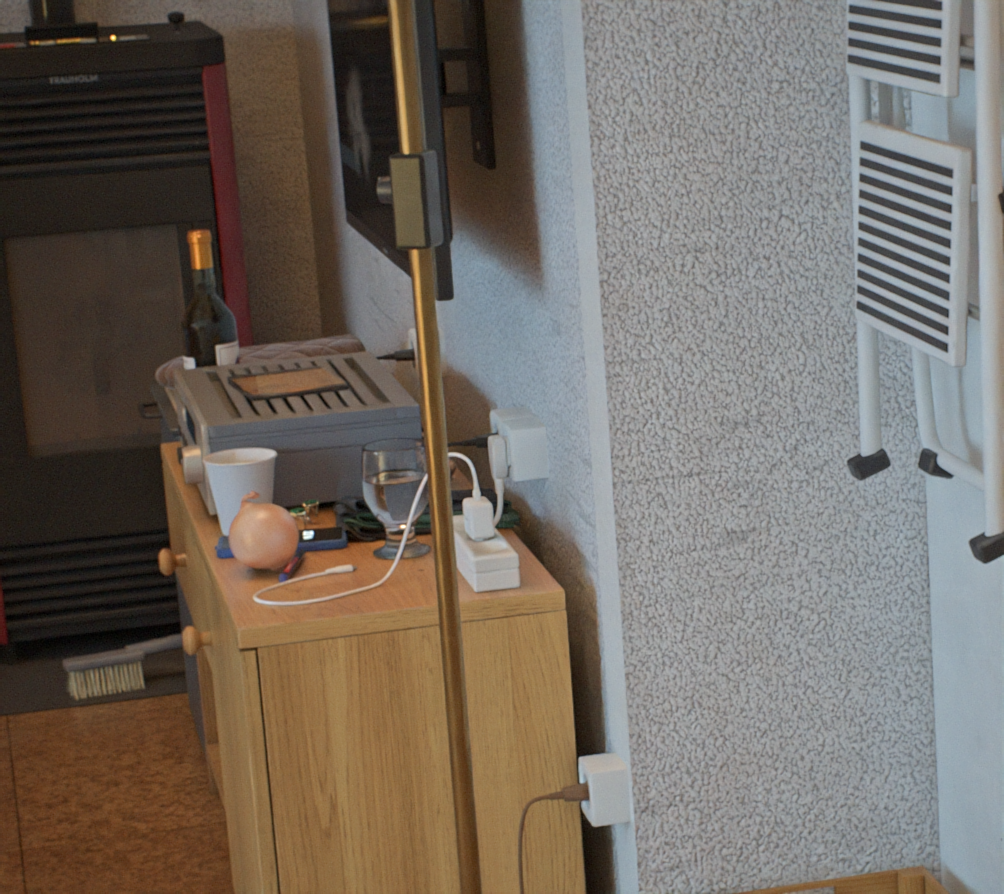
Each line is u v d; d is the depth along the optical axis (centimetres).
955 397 310.5
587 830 351.8
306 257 556.5
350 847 326.7
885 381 320.1
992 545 270.4
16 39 500.4
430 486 285.4
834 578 323.7
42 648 509.9
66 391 511.6
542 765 330.4
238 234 494.6
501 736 328.4
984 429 269.1
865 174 293.8
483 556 326.5
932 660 328.9
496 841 330.9
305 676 321.0
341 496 369.8
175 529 405.5
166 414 430.9
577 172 313.8
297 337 559.3
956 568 316.6
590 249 311.9
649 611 319.0
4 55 474.0
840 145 313.0
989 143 262.3
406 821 327.7
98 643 511.1
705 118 308.5
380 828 327.1
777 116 310.5
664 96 306.9
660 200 309.2
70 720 468.7
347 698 322.8
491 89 357.5
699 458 316.6
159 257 510.6
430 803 327.9
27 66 475.3
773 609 322.6
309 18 522.4
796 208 313.2
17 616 499.5
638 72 305.6
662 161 308.4
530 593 325.7
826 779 328.7
